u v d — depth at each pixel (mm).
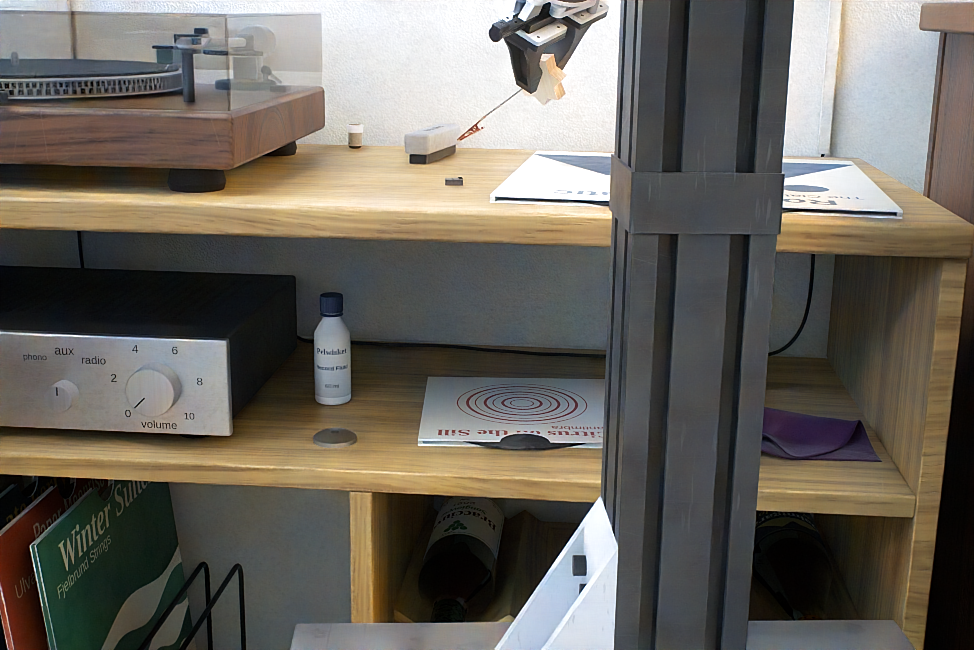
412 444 1077
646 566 556
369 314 1424
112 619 1233
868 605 1129
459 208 949
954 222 920
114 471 1035
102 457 1035
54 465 1038
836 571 1258
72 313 1125
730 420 540
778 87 495
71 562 1153
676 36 497
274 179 1087
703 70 492
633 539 542
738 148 510
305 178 1096
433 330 1422
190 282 1255
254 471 1024
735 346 531
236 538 1483
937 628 1210
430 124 1363
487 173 1147
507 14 1074
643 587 558
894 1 1289
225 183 1029
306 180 1084
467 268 1400
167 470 1030
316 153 1277
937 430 964
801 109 1324
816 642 807
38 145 983
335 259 1411
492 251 1392
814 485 999
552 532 1389
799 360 1352
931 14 1224
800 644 804
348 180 1088
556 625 610
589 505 1433
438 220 945
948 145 1233
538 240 942
